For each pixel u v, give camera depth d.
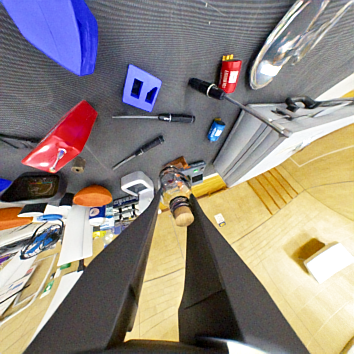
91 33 0.070
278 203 4.696
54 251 3.500
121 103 0.148
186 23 0.090
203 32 0.100
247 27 0.107
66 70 0.091
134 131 0.200
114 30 0.081
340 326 2.572
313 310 2.623
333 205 4.247
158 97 0.160
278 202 4.730
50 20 0.054
